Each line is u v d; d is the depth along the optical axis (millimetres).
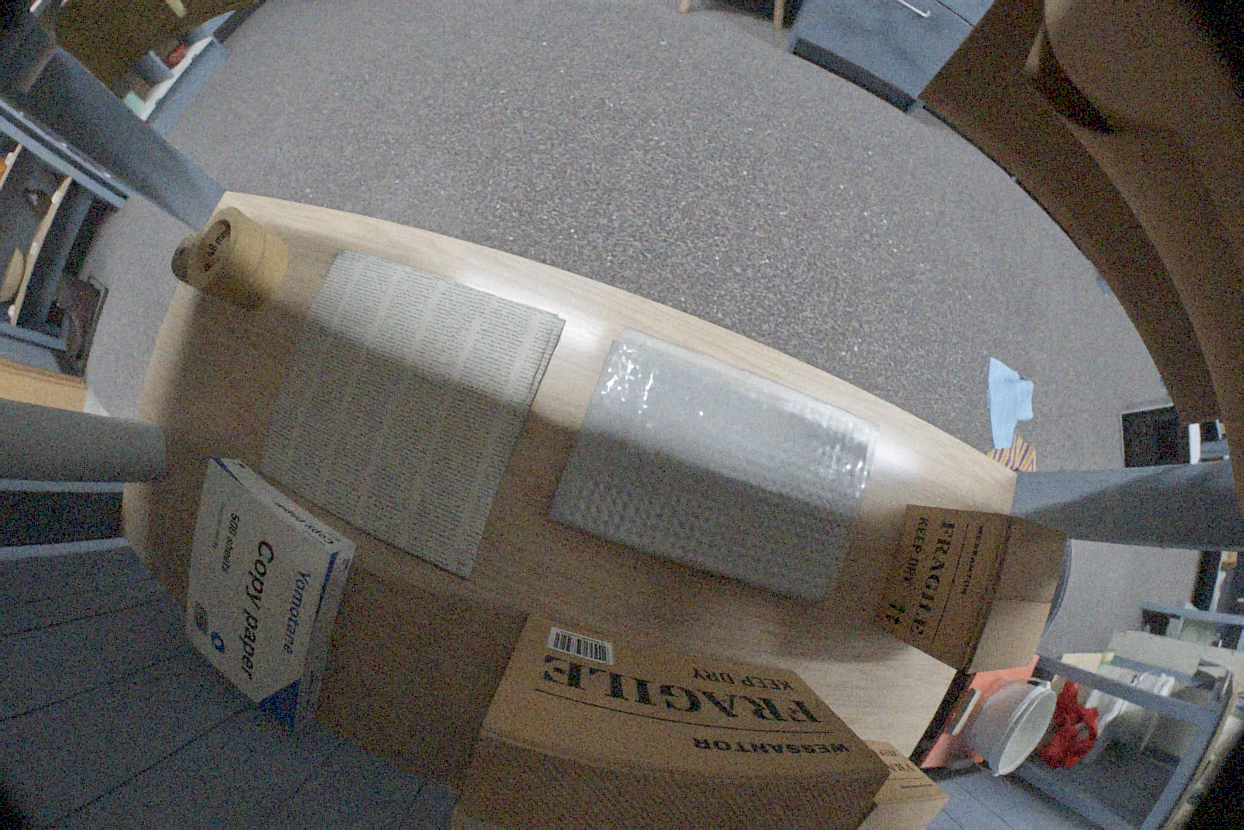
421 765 340
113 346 689
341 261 412
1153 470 155
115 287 717
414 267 417
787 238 726
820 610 373
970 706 489
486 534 382
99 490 319
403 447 386
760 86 789
